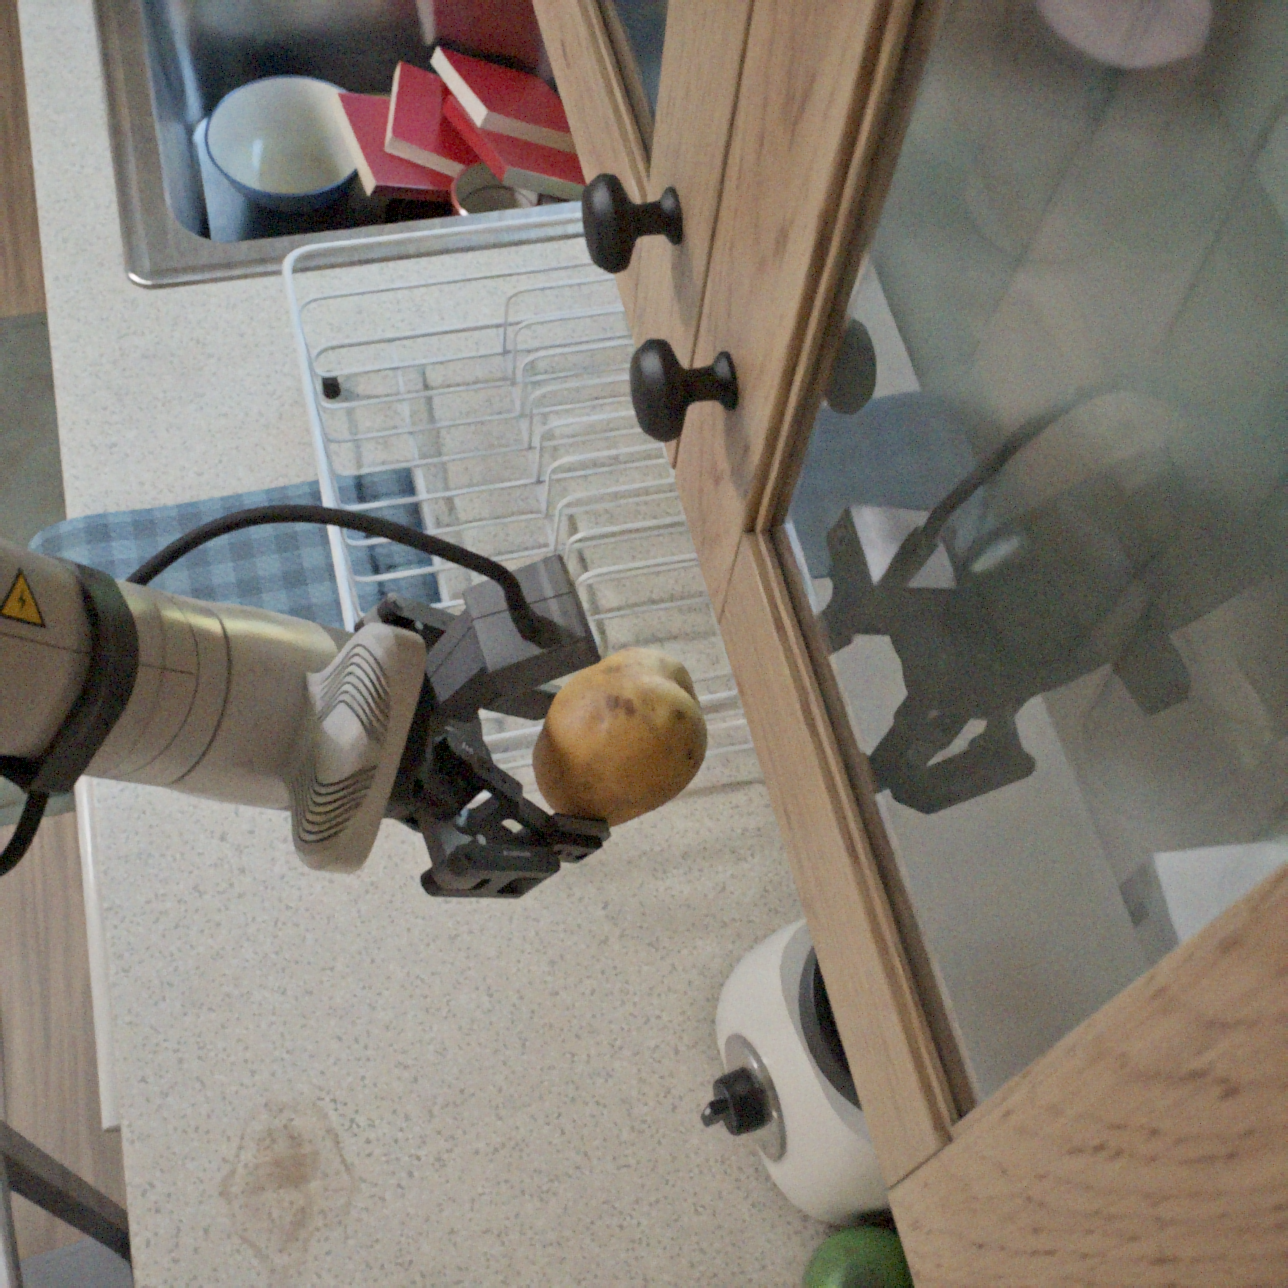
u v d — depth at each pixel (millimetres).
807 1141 861
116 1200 1762
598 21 647
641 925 1018
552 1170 941
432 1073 962
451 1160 939
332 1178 929
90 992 1867
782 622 526
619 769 695
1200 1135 292
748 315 488
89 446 1153
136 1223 908
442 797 639
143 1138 930
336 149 1540
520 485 1144
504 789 661
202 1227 910
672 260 571
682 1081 973
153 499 1137
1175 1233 309
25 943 1888
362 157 1445
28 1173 1189
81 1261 1530
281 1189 923
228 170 1492
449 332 1203
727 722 1092
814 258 422
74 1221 1371
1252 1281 282
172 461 1153
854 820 489
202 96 1546
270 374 1198
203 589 1103
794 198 425
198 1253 904
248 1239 909
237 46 1517
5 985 1863
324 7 1505
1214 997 277
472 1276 910
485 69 1563
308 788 565
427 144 1471
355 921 1003
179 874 1007
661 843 1046
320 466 1015
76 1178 1330
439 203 1539
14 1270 1070
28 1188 1226
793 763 529
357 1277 905
